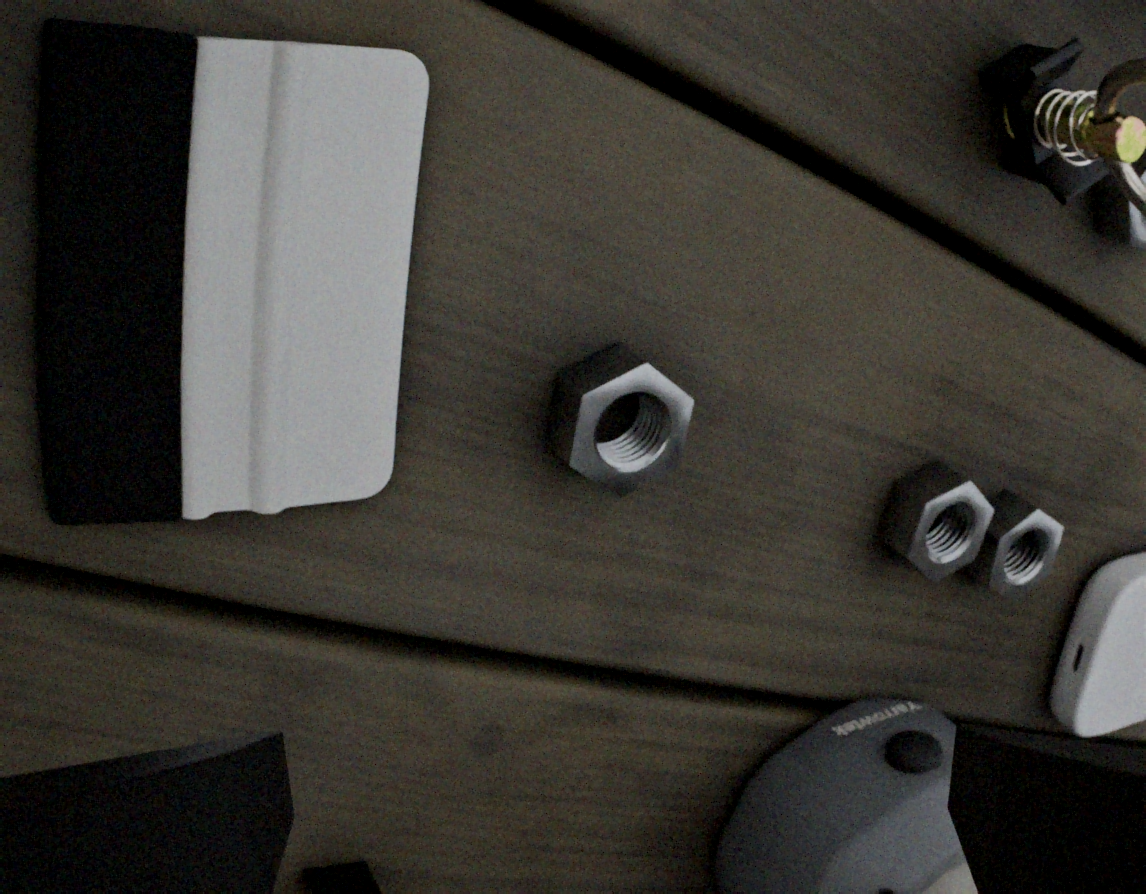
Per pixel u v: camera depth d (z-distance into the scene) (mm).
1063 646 443
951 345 345
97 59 184
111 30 183
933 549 364
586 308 273
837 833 342
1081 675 433
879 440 345
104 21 187
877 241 313
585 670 333
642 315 283
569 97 248
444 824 314
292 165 213
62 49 180
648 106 259
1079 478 408
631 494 304
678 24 254
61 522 216
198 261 210
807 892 341
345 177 223
